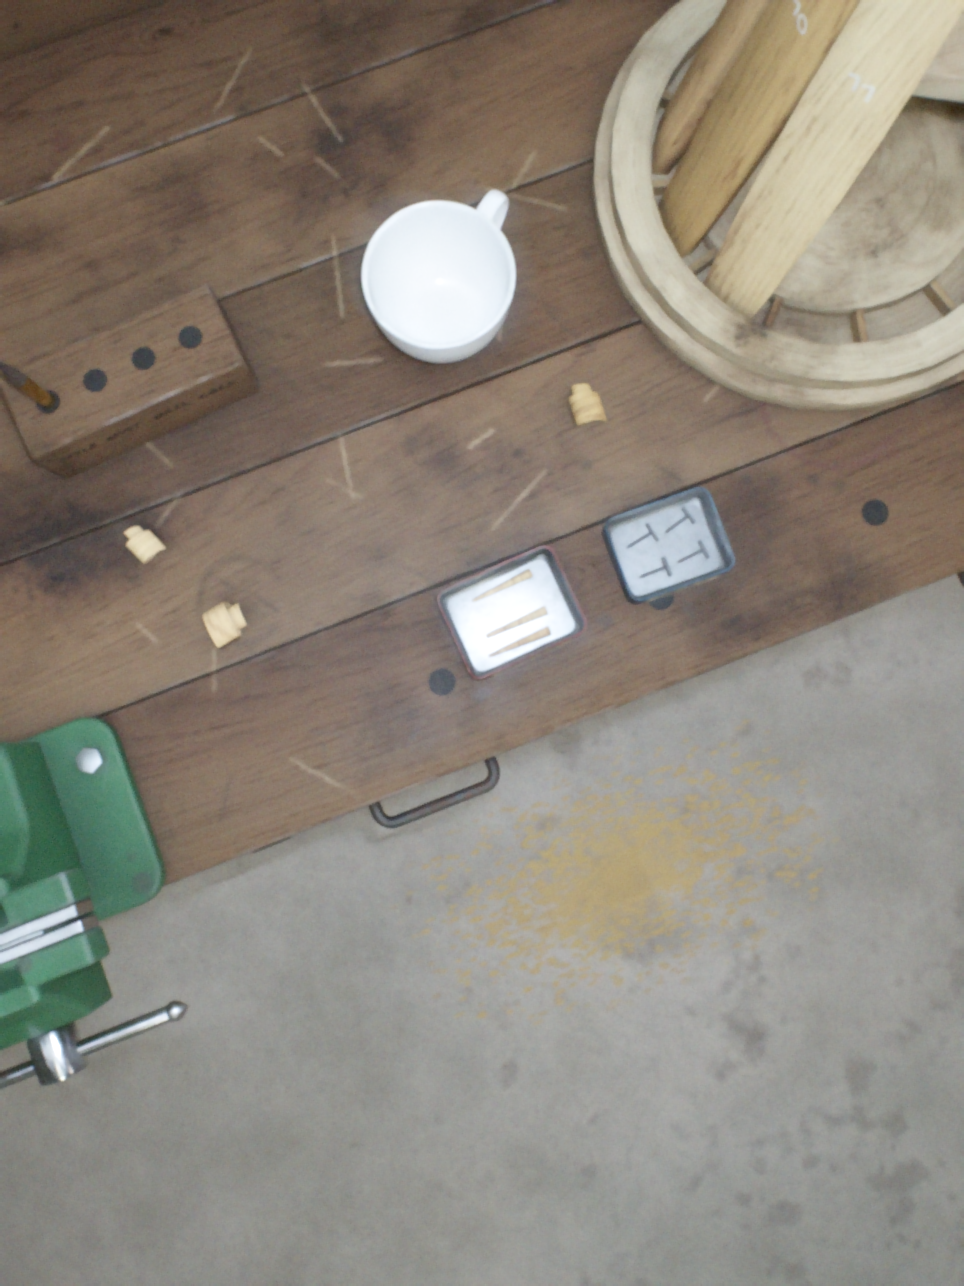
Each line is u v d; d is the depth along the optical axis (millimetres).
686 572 706
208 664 702
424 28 749
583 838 1537
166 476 715
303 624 705
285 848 1537
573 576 708
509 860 1535
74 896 567
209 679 701
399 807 1543
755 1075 1503
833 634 1569
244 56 747
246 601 707
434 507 713
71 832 677
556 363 724
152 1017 629
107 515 713
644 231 698
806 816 1541
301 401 721
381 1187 1488
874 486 714
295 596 707
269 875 1533
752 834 1538
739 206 703
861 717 1556
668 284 694
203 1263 1478
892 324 707
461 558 710
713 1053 1506
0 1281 1475
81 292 729
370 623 705
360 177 738
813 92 534
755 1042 1508
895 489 714
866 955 1520
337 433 719
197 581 708
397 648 703
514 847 1537
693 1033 1509
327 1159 1492
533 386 722
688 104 648
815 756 1550
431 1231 1482
